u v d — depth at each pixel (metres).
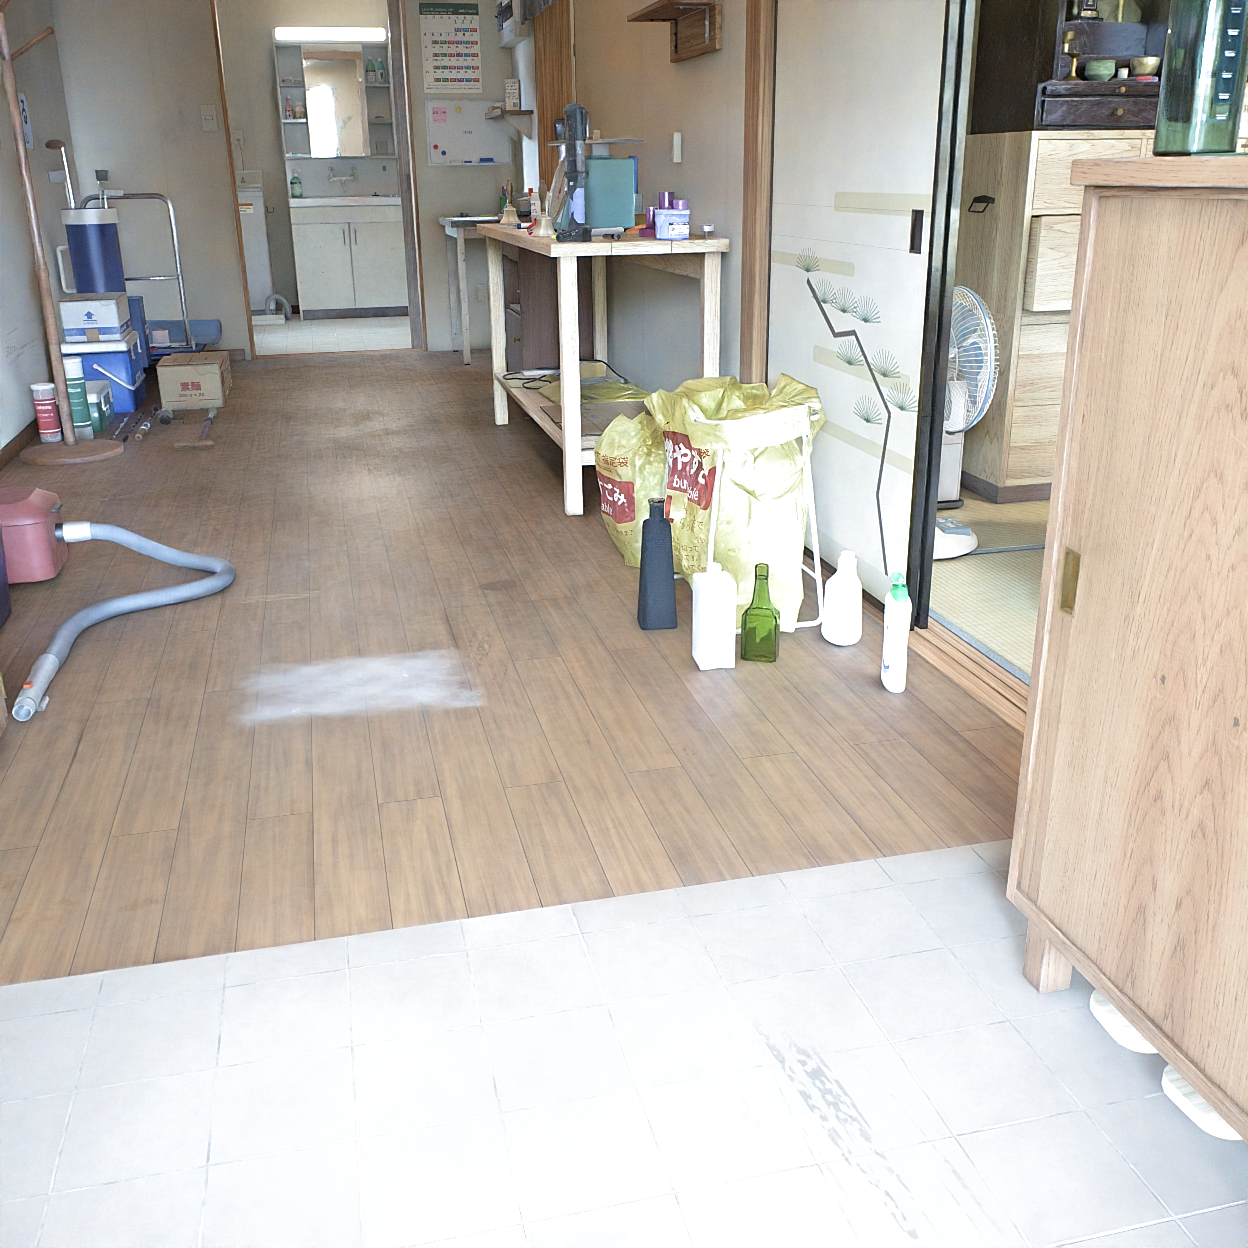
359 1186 1.214
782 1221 1.166
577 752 2.117
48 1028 1.448
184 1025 1.450
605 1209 1.183
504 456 4.337
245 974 1.541
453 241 6.777
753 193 3.199
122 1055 1.401
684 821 1.887
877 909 1.655
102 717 2.284
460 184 6.686
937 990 1.490
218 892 1.719
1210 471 1.084
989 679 2.398
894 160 2.497
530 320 4.886
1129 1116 1.288
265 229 8.232
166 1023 1.453
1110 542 1.235
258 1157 1.252
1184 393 1.107
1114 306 1.193
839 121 2.733
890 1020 1.439
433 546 3.301
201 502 3.788
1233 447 1.054
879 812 1.904
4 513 2.899
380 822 1.898
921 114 2.371
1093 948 1.333
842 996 1.482
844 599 2.531
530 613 2.788
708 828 1.866
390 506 3.707
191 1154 1.257
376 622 2.747
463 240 6.200
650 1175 1.222
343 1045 1.412
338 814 1.924
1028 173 3.315
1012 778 2.003
